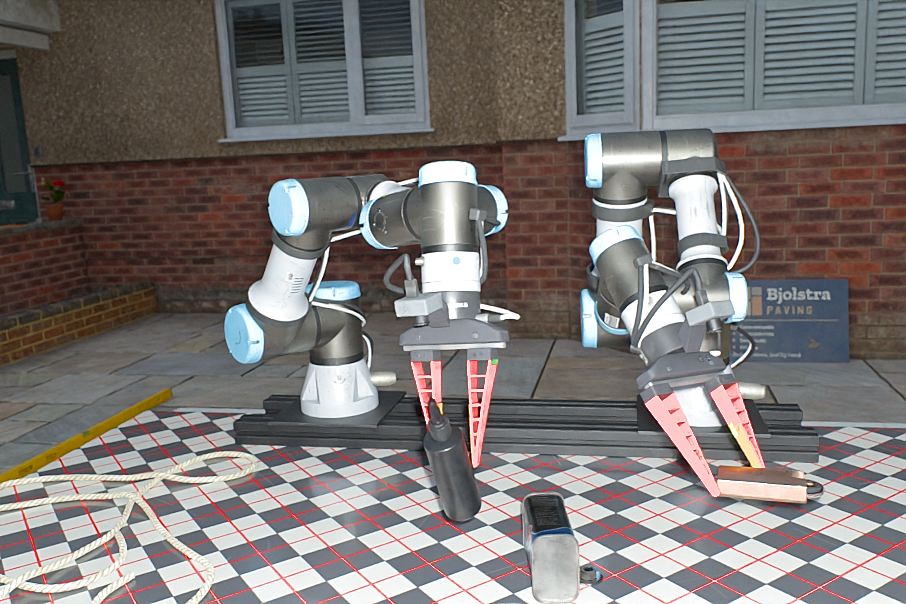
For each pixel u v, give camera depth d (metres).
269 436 1.315
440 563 0.913
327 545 0.967
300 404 1.379
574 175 5.229
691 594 0.827
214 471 1.219
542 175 5.310
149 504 1.109
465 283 0.854
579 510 1.031
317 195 1.078
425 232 0.865
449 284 0.850
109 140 6.952
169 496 1.133
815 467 1.133
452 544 0.956
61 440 3.866
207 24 6.577
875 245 4.547
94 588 0.892
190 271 7.040
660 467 1.158
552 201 5.329
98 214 7.128
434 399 0.814
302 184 1.075
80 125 6.984
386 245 0.954
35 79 6.995
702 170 1.069
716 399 0.914
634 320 0.917
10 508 1.108
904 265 4.535
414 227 0.890
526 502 0.901
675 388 1.203
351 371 1.311
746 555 0.900
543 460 1.204
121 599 0.866
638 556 0.908
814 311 4.636
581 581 0.856
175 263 7.056
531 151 5.298
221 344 5.794
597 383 4.414
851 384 4.192
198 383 4.781
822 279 4.633
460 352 5.250
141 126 6.865
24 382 4.983
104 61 6.828
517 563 0.905
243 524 1.034
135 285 6.880
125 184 7.020
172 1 6.604
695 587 0.839
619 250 0.942
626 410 1.303
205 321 6.688
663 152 1.085
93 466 1.262
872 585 0.828
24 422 4.174
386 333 5.923
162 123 6.819
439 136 6.344
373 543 0.967
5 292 6.317
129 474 1.222
